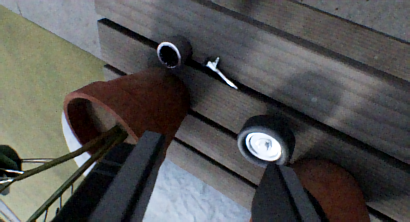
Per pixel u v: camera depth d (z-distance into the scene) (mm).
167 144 267
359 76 201
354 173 255
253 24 224
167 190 1379
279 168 71
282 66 230
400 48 459
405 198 242
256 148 256
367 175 249
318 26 509
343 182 235
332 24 494
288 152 227
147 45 305
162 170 1381
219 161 363
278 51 223
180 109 290
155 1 261
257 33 224
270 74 241
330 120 236
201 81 292
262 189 76
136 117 221
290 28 539
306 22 516
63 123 1882
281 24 544
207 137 345
